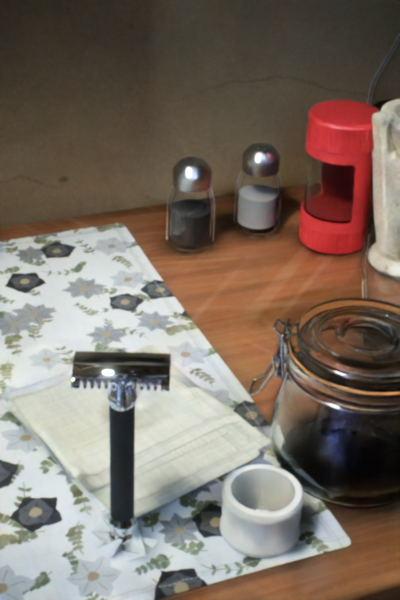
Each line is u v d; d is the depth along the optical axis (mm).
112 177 1003
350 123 886
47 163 970
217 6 959
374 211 910
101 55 939
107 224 978
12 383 761
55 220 981
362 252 950
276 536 615
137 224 980
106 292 873
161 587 601
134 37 943
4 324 826
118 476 597
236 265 921
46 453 696
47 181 979
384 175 871
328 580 612
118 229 968
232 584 606
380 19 1030
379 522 654
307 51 1016
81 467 668
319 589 606
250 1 969
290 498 638
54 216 1000
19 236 951
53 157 970
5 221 983
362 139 887
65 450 679
